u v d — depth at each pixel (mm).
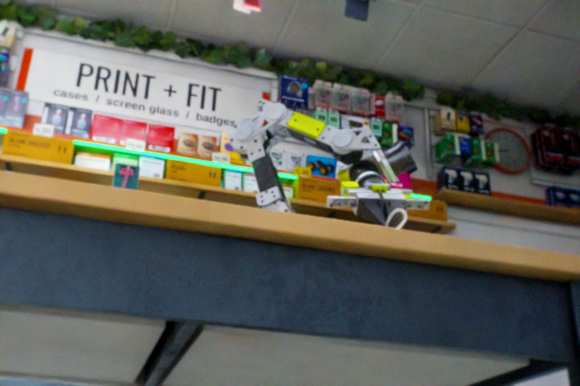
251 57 3969
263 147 1619
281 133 1652
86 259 1007
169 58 3849
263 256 1085
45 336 1180
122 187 1108
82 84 3652
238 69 3942
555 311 1195
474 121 4140
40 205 998
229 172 3489
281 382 1481
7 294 957
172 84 3804
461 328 1131
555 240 4115
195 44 3860
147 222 1042
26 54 3632
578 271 1186
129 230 1042
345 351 1212
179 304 1018
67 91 3612
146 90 3744
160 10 3734
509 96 4361
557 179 4282
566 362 1188
